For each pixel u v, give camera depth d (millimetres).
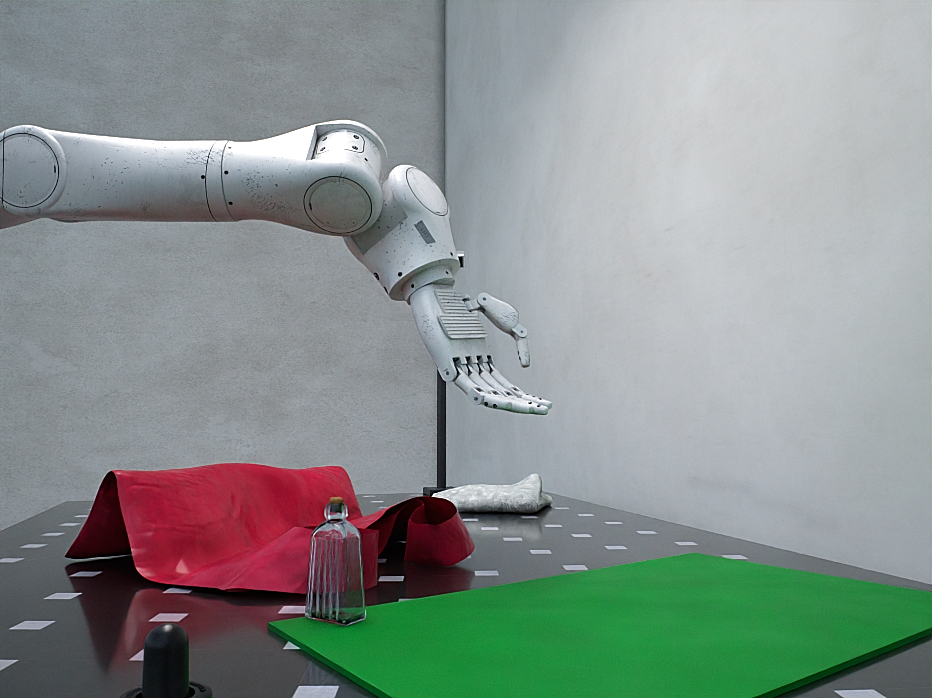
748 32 1030
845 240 852
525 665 427
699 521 1119
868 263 818
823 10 891
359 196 707
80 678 412
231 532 761
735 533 1034
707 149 1122
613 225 1414
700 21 1145
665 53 1244
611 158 1428
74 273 2336
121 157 711
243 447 2432
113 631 505
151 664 180
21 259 2297
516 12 1981
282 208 721
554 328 1681
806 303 911
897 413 776
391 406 2578
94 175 709
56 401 2291
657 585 631
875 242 809
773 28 979
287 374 2491
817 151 898
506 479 1970
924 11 751
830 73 878
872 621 512
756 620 519
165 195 717
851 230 843
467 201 2401
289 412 2482
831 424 866
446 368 708
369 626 508
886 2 798
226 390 2433
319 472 928
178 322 2410
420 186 755
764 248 990
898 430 774
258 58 2554
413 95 2698
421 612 545
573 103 1607
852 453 834
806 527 901
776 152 970
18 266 2293
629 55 1366
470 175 2374
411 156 2676
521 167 1916
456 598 588
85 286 2342
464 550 746
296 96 2580
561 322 1643
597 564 745
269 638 492
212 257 2457
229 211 731
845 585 624
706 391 1111
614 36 1426
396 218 745
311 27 2615
